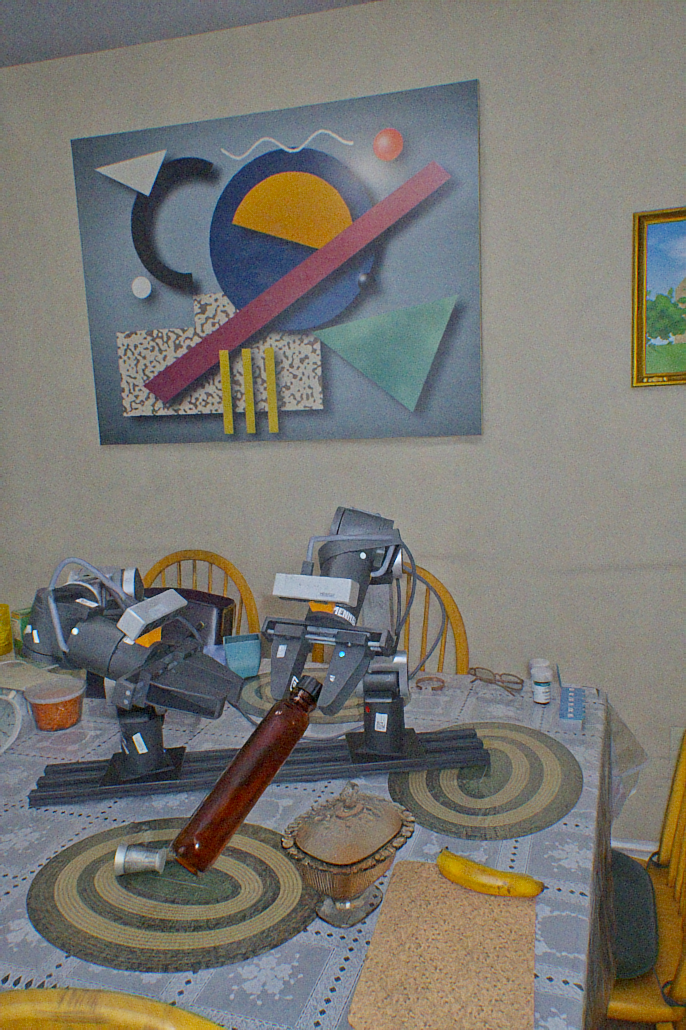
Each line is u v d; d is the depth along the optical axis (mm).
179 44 2272
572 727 1493
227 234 2286
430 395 2199
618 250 2043
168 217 2327
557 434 2155
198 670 849
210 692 799
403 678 1328
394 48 2115
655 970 1299
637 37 1959
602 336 2085
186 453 2471
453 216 2107
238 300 2308
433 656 2353
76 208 2440
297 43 2182
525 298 2123
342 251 2203
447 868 1020
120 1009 602
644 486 2115
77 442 2571
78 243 2457
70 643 838
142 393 2441
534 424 2168
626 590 2171
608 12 1968
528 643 2269
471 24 2055
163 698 807
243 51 2226
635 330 2039
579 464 2152
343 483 2345
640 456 2106
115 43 2292
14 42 2270
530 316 2126
